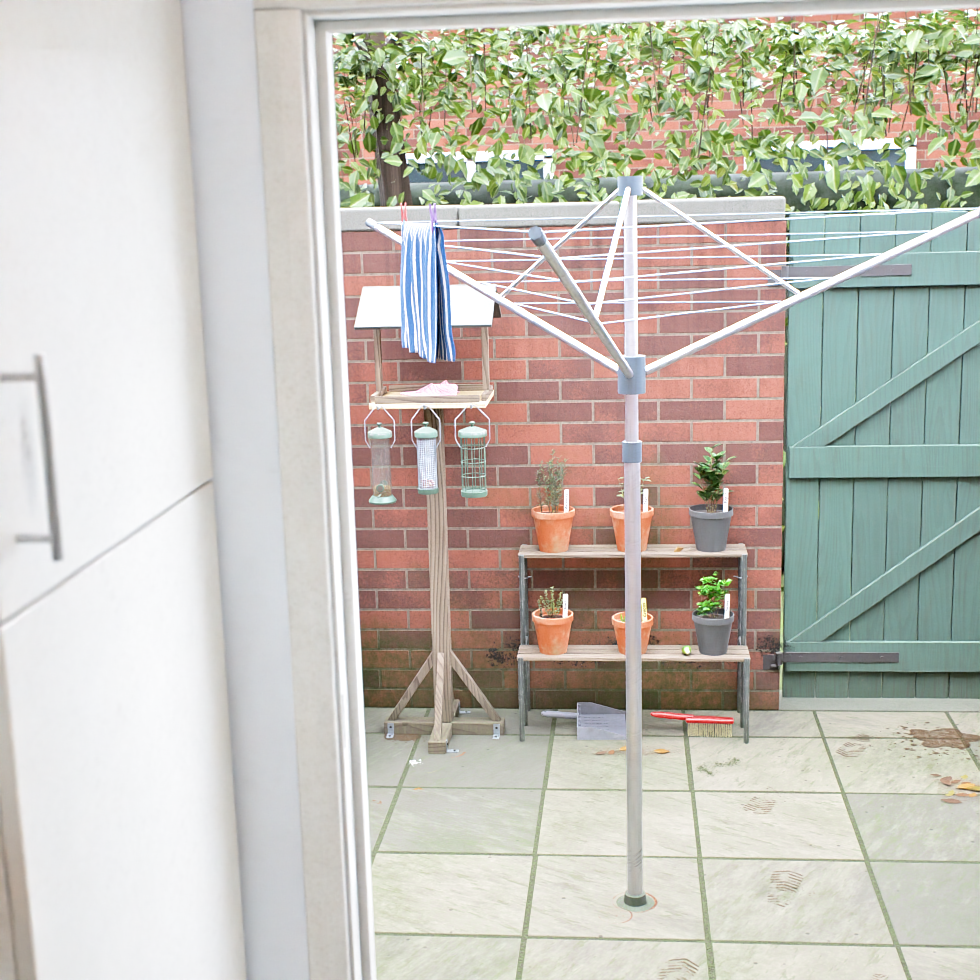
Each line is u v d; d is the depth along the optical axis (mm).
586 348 3575
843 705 5164
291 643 1735
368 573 5178
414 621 5199
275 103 1605
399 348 4999
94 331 1326
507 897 3822
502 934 3632
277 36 1590
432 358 3415
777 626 5074
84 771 1294
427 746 4891
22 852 1165
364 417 5061
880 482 4961
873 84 6383
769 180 6578
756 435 4943
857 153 6439
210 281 1668
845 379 4900
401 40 6263
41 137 1209
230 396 1694
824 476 4954
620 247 4856
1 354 1129
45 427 1129
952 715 5038
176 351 1566
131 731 1416
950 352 4830
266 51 1594
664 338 4904
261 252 1655
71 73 1275
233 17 1604
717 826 4212
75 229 1282
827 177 6322
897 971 3409
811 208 6496
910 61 6378
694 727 4924
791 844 4084
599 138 6565
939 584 5015
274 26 1588
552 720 5103
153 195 1494
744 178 6526
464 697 5240
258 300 1667
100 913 1330
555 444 5016
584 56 6411
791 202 6753
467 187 6650
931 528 4977
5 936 1180
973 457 4893
